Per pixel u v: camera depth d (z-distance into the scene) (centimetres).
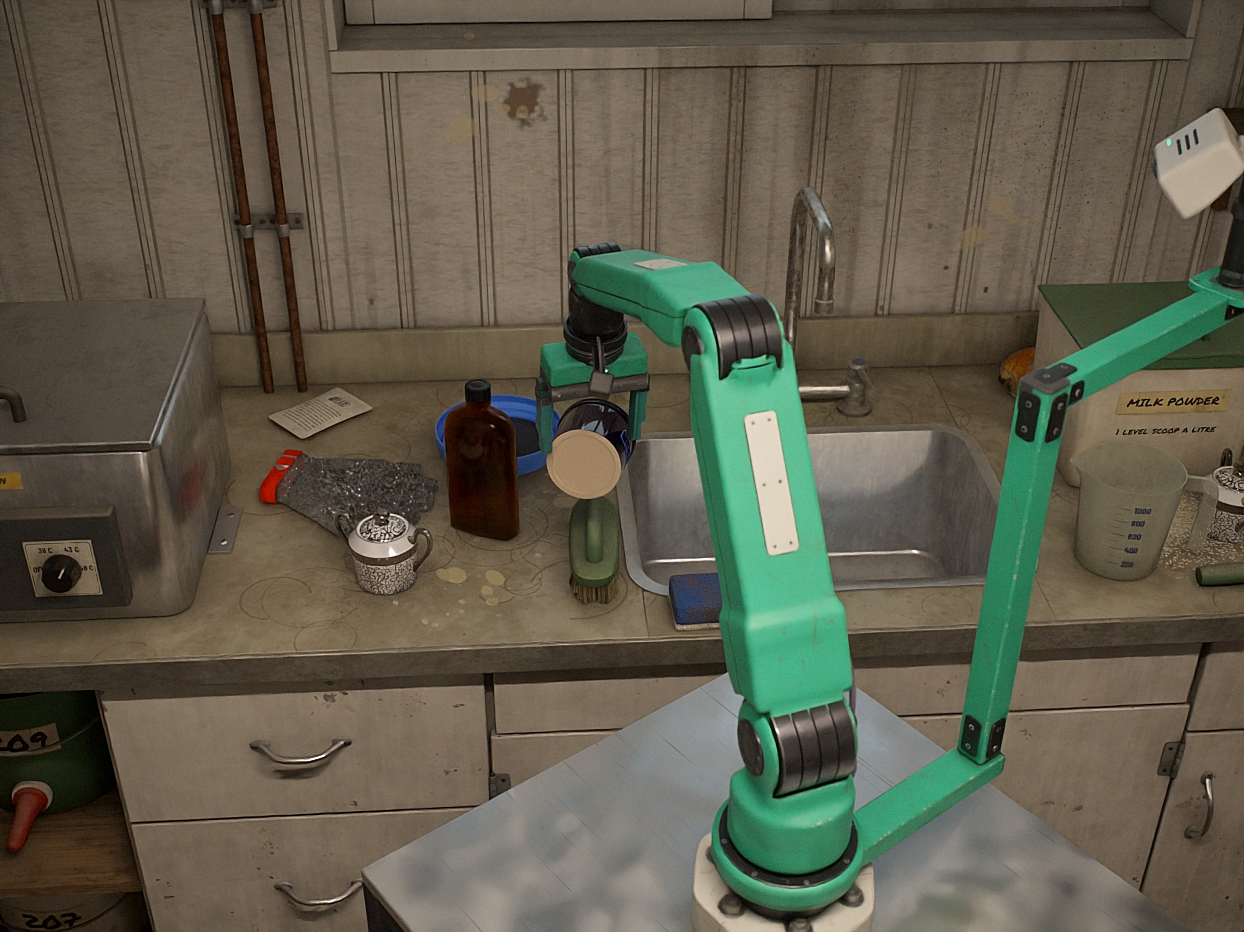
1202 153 129.5
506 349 224.0
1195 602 181.1
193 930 198.5
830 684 125.5
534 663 174.8
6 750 197.0
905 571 220.4
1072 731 190.9
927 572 220.2
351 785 186.6
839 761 125.5
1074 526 194.6
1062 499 200.0
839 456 215.4
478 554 188.4
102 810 206.8
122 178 207.6
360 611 178.4
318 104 204.1
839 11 215.6
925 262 223.9
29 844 201.4
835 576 219.2
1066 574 185.7
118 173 207.2
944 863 145.3
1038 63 208.5
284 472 198.6
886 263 223.0
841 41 204.8
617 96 206.6
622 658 175.4
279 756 179.9
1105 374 126.9
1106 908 140.8
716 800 152.3
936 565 221.7
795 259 205.1
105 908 222.5
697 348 122.9
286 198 211.0
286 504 196.3
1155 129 215.2
